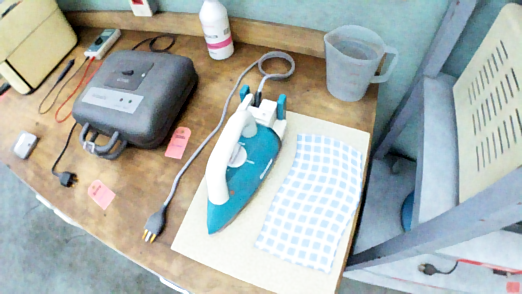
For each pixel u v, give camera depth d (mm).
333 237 419
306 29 598
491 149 298
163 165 522
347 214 436
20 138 593
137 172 518
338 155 497
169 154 533
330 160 493
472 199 233
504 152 265
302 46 637
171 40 739
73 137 582
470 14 359
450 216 270
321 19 566
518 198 158
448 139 435
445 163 411
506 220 184
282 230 433
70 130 587
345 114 553
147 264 420
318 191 464
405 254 397
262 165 447
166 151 538
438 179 398
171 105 517
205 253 422
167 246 436
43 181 521
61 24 698
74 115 512
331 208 446
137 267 1217
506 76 292
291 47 653
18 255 1238
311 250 411
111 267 1216
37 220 1368
